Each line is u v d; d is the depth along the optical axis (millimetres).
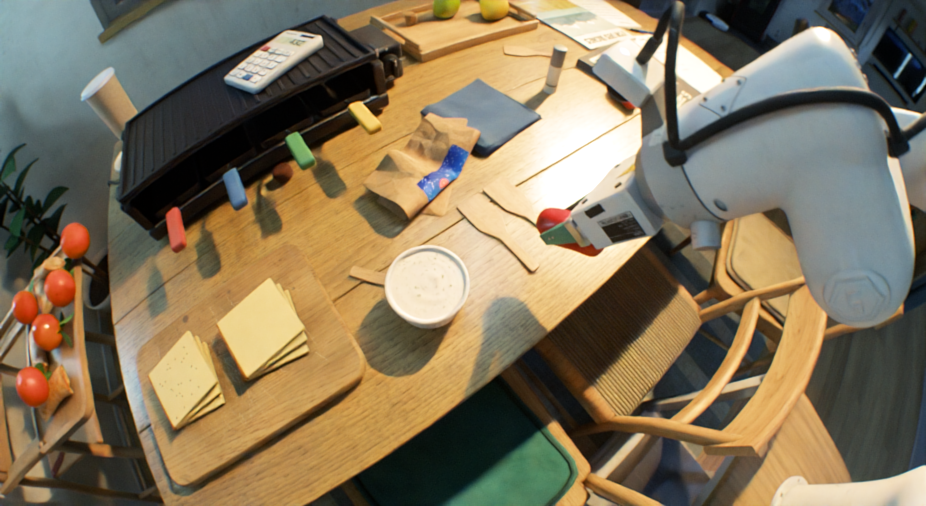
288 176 450
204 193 405
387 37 503
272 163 456
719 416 963
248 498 263
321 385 315
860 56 1812
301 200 442
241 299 352
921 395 777
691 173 146
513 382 618
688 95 591
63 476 385
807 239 108
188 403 273
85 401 261
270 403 301
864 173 68
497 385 599
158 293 365
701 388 1018
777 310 672
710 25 2871
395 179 425
